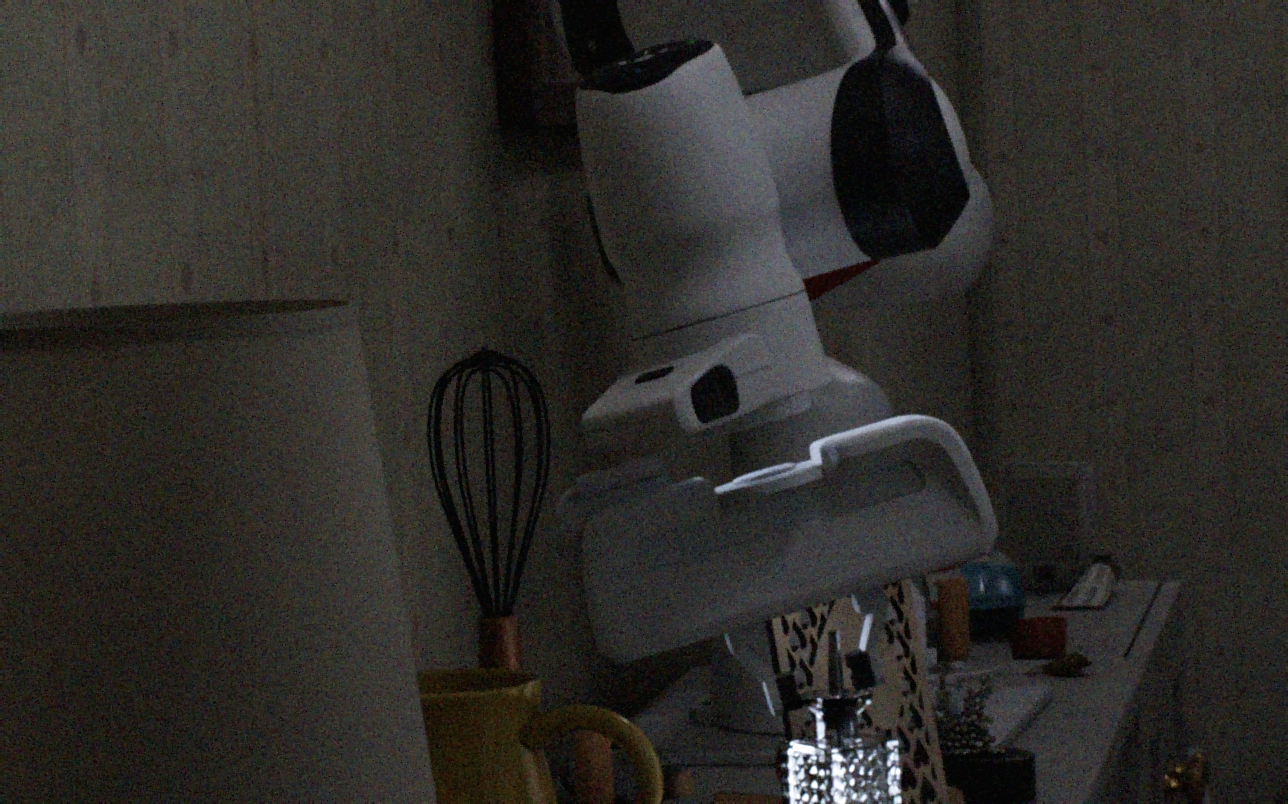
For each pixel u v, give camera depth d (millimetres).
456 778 1893
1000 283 5078
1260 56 4989
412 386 2229
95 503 1240
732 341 1809
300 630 1261
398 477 2191
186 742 1240
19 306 1601
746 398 1807
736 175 1820
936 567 1852
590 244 2730
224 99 1890
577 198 2692
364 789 1275
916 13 4632
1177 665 3413
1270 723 5053
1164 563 5065
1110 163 5038
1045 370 5076
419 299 2251
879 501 1851
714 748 2518
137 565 1240
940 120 1887
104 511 1240
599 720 1901
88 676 1238
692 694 2762
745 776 2457
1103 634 3183
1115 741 2558
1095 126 5038
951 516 1851
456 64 2359
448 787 1893
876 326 4190
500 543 2430
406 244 2226
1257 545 5039
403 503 2200
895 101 1880
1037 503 3489
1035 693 2689
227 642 1246
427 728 1895
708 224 1813
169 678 1240
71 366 1243
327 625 1269
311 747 1259
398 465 2192
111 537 1240
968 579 3195
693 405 1783
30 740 1242
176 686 1240
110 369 1242
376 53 2175
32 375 1245
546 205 2594
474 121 2400
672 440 3009
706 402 1789
